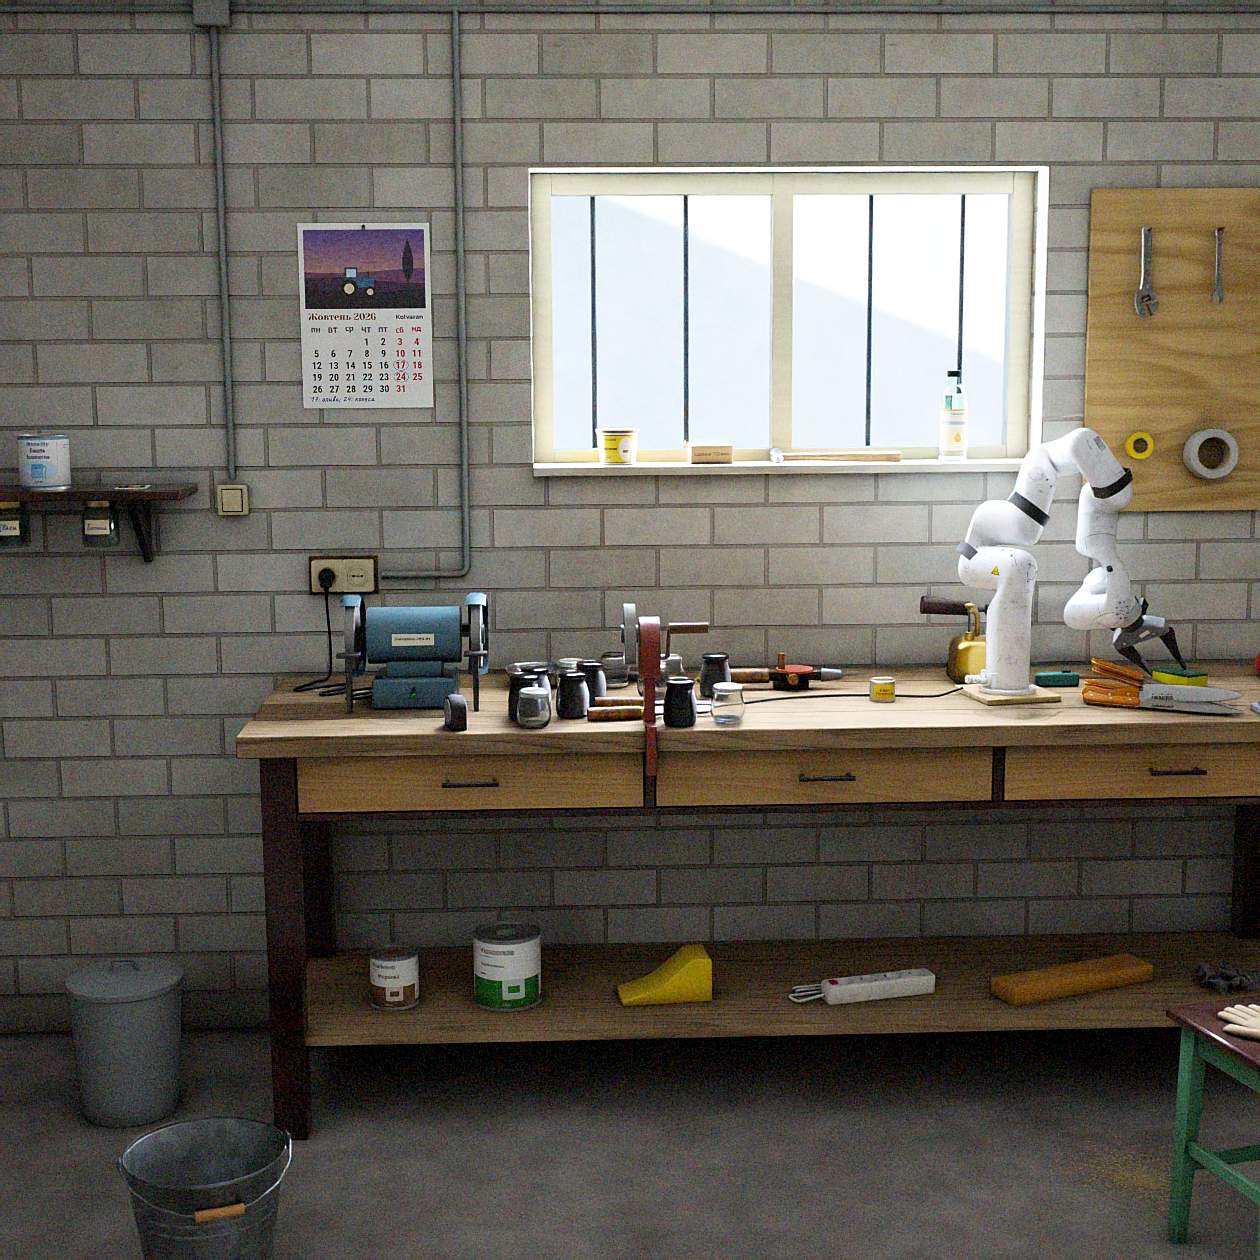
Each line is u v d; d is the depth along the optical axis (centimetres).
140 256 415.8
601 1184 363.5
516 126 414.7
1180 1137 334.8
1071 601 400.3
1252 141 422.2
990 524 400.3
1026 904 449.3
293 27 409.3
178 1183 330.2
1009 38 416.2
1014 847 446.9
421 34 410.7
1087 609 395.5
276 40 409.6
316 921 429.5
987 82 417.6
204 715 433.2
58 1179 367.3
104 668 430.5
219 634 430.3
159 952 442.0
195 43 408.9
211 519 426.0
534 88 413.6
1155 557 436.8
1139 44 417.6
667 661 408.8
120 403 420.8
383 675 396.0
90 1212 353.3
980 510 402.8
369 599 430.5
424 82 412.4
